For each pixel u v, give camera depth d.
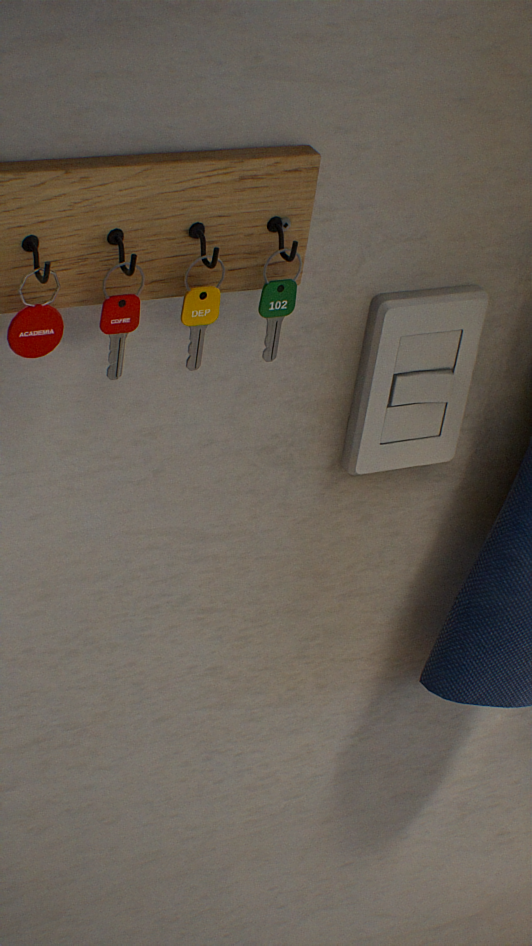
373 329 1.091
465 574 1.257
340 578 1.202
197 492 1.107
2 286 0.949
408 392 1.123
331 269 1.064
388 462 1.148
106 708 1.167
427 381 1.124
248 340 1.064
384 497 1.182
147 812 1.236
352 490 1.165
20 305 0.960
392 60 1.007
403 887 1.414
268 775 1.272
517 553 1.182
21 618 1.095
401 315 1.089
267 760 1.264
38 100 0.922
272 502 1.139
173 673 1.178
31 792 1.175
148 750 1.205
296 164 0.993
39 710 1.141
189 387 1.062
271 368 1.083
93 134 0.947
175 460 1.086
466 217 1.090
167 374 1.050
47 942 1.258
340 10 0.975
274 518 1.147
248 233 1.003
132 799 1.222
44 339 0.956
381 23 0.992
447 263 1.102
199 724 1.214
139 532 1.102
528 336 1.165
